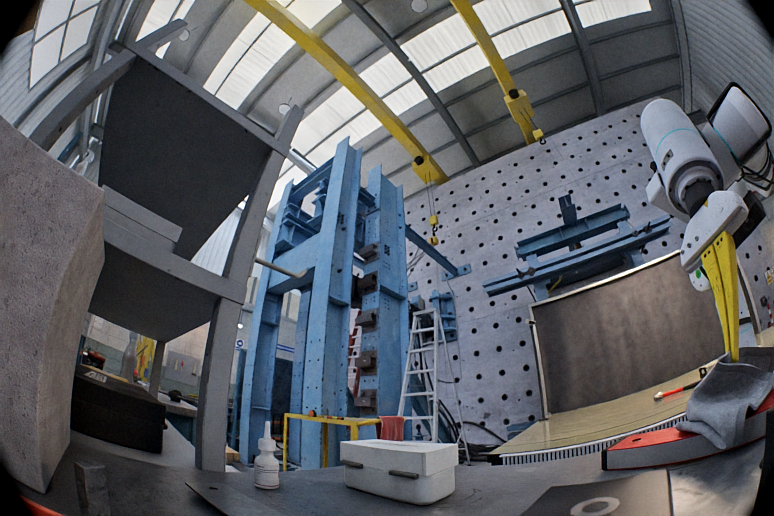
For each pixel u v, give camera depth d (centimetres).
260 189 46.3
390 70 670.1
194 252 84.9
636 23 371.2
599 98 580.1
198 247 82.2
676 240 345.1
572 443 56.5
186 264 31.2
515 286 387.4
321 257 318.9
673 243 348.7
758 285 176.6
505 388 473.6
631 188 442.4
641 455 12.6
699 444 7.8
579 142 564.0
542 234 395.8
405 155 921.8
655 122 24.7
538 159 628.3
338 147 428.6
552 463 23.9
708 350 92.9
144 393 32.7
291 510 15.1
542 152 627.5
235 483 18.4
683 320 115.1
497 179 688.3
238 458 251.6
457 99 722.6
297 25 428.2
